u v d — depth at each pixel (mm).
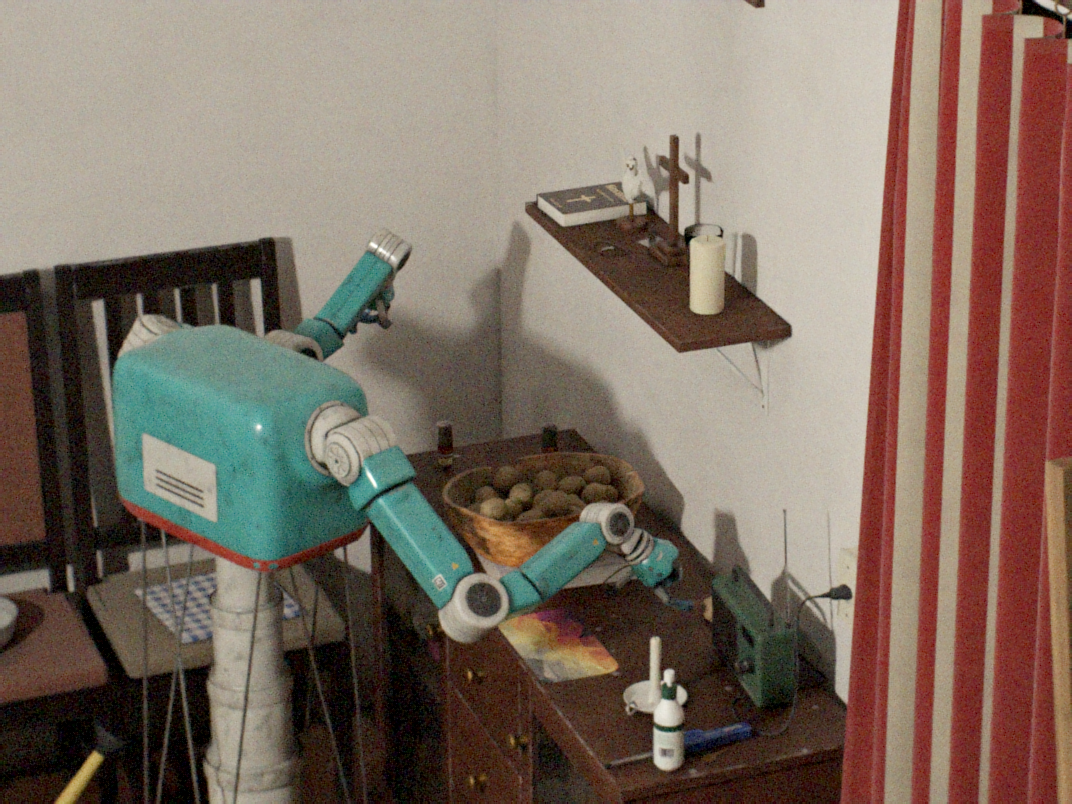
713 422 5521
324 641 6086
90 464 6318
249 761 5431
